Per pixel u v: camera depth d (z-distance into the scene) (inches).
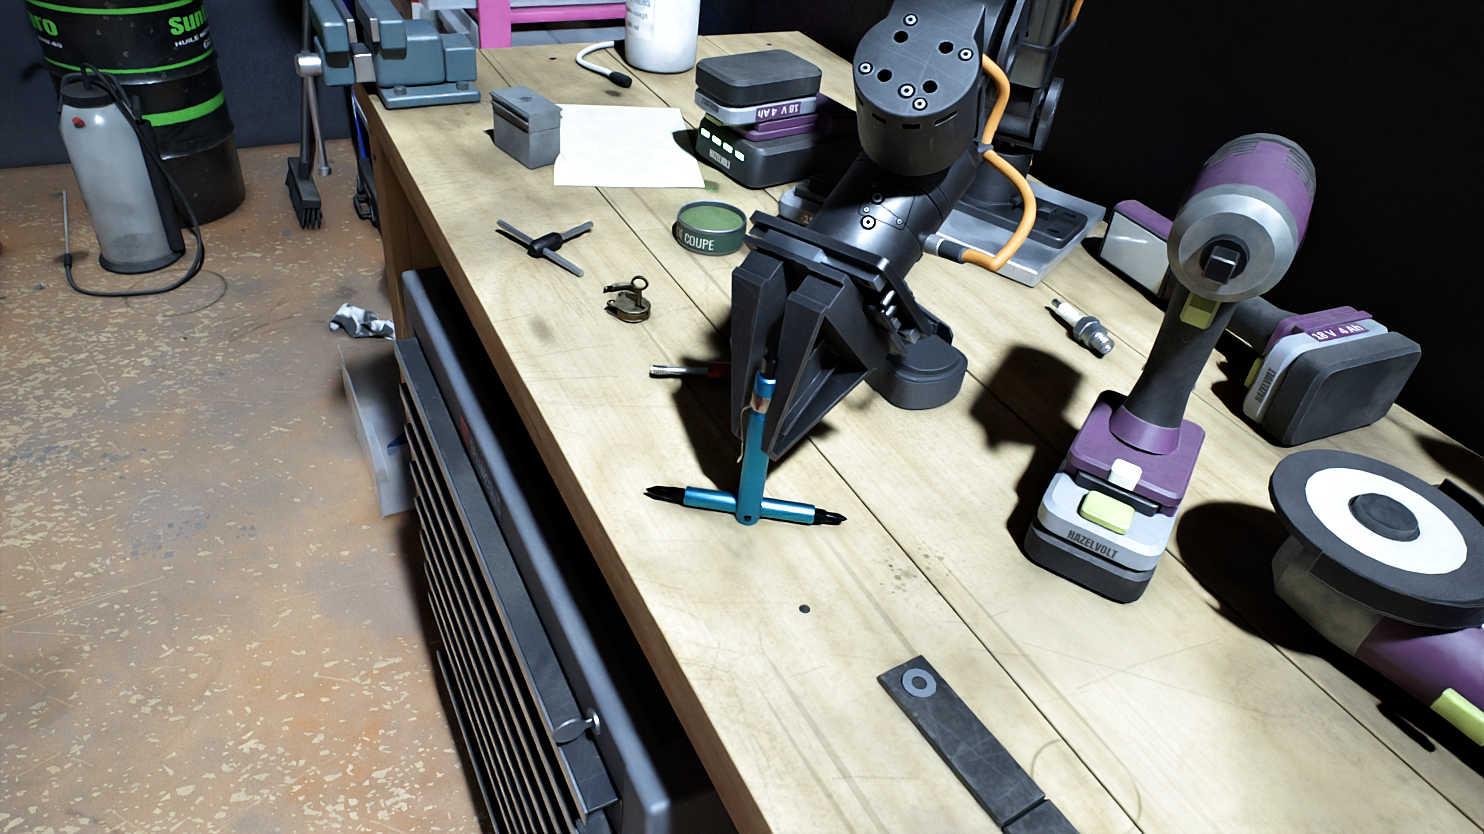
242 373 84.20
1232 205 17.91
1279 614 22.22
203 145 99.89
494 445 32.43
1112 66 38.37
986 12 21.10
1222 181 18.65
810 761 17.91
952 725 18.64
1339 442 28.10
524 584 30.69
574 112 41.95
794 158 37.75
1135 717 19.49
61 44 89.86
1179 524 24.39
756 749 17.99
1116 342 31.27
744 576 21.44
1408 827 18.17
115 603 63.57
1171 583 22.69
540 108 36.10
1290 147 20.30
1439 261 29.33
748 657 19.67
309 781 55.21
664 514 22.73
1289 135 32.59
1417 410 30.80
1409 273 30.15
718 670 19.34
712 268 32.33
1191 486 25.68
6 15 101.36
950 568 22.33
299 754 56.46
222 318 90.43
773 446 20.76
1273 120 32.97
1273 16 32.22
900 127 17.93
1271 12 32.26
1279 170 18.96
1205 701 20.00
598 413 25.49
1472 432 29.53
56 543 67.06
